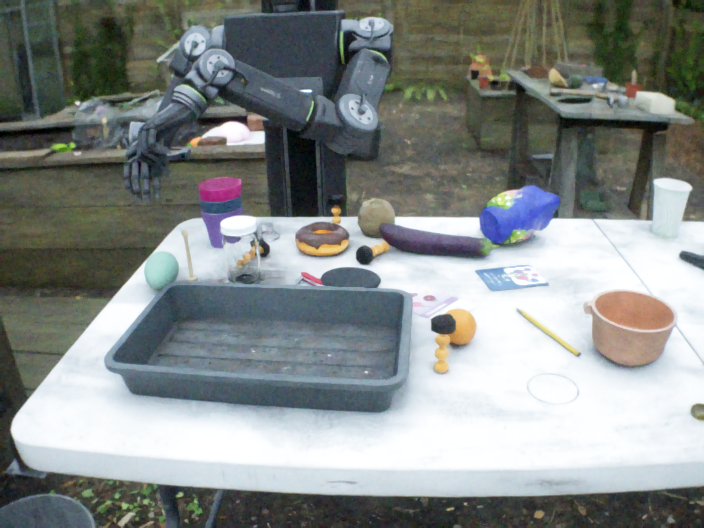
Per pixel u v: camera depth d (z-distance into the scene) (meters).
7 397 1.478
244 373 0.683
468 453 0.633
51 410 0.699
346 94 1.148
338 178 1.652
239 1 7.501
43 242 2.583
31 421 0.677
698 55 6.555
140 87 8.067
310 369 0.783
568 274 1.029
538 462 0.615
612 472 0.609
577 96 2.494
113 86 8.075
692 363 0.766
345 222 1.276
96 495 1.516
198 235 1.227
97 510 1.466
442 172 4.249
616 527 1.389
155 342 0.829
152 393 0.725
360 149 4.528
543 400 0.712
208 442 0.654
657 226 1.180
